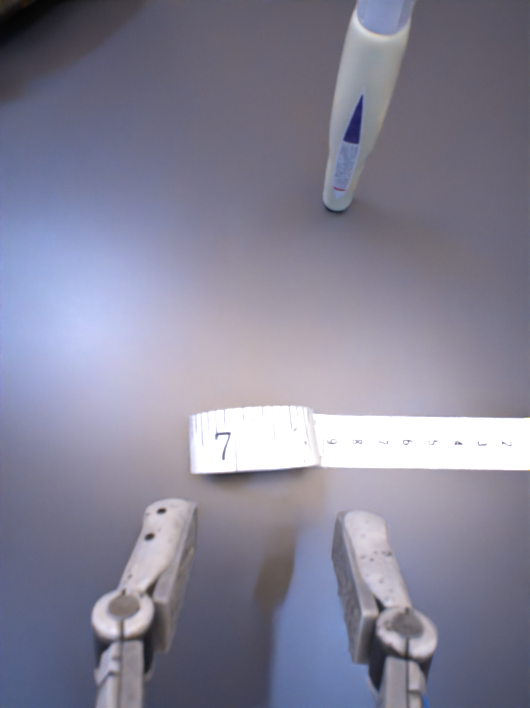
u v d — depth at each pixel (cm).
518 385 21.9
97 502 20.9
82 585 20.2
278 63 25.5
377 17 13.5
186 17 26.1
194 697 19.3
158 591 11.2
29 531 20.6
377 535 13.4
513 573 20.3
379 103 16.3
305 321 22.5
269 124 24.7
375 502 20.9
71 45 25.7
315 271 23.0
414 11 26.1
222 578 20.2
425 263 23.1
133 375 22.0
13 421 21.6
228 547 20.5
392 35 14.0
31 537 20.6
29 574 20.3
